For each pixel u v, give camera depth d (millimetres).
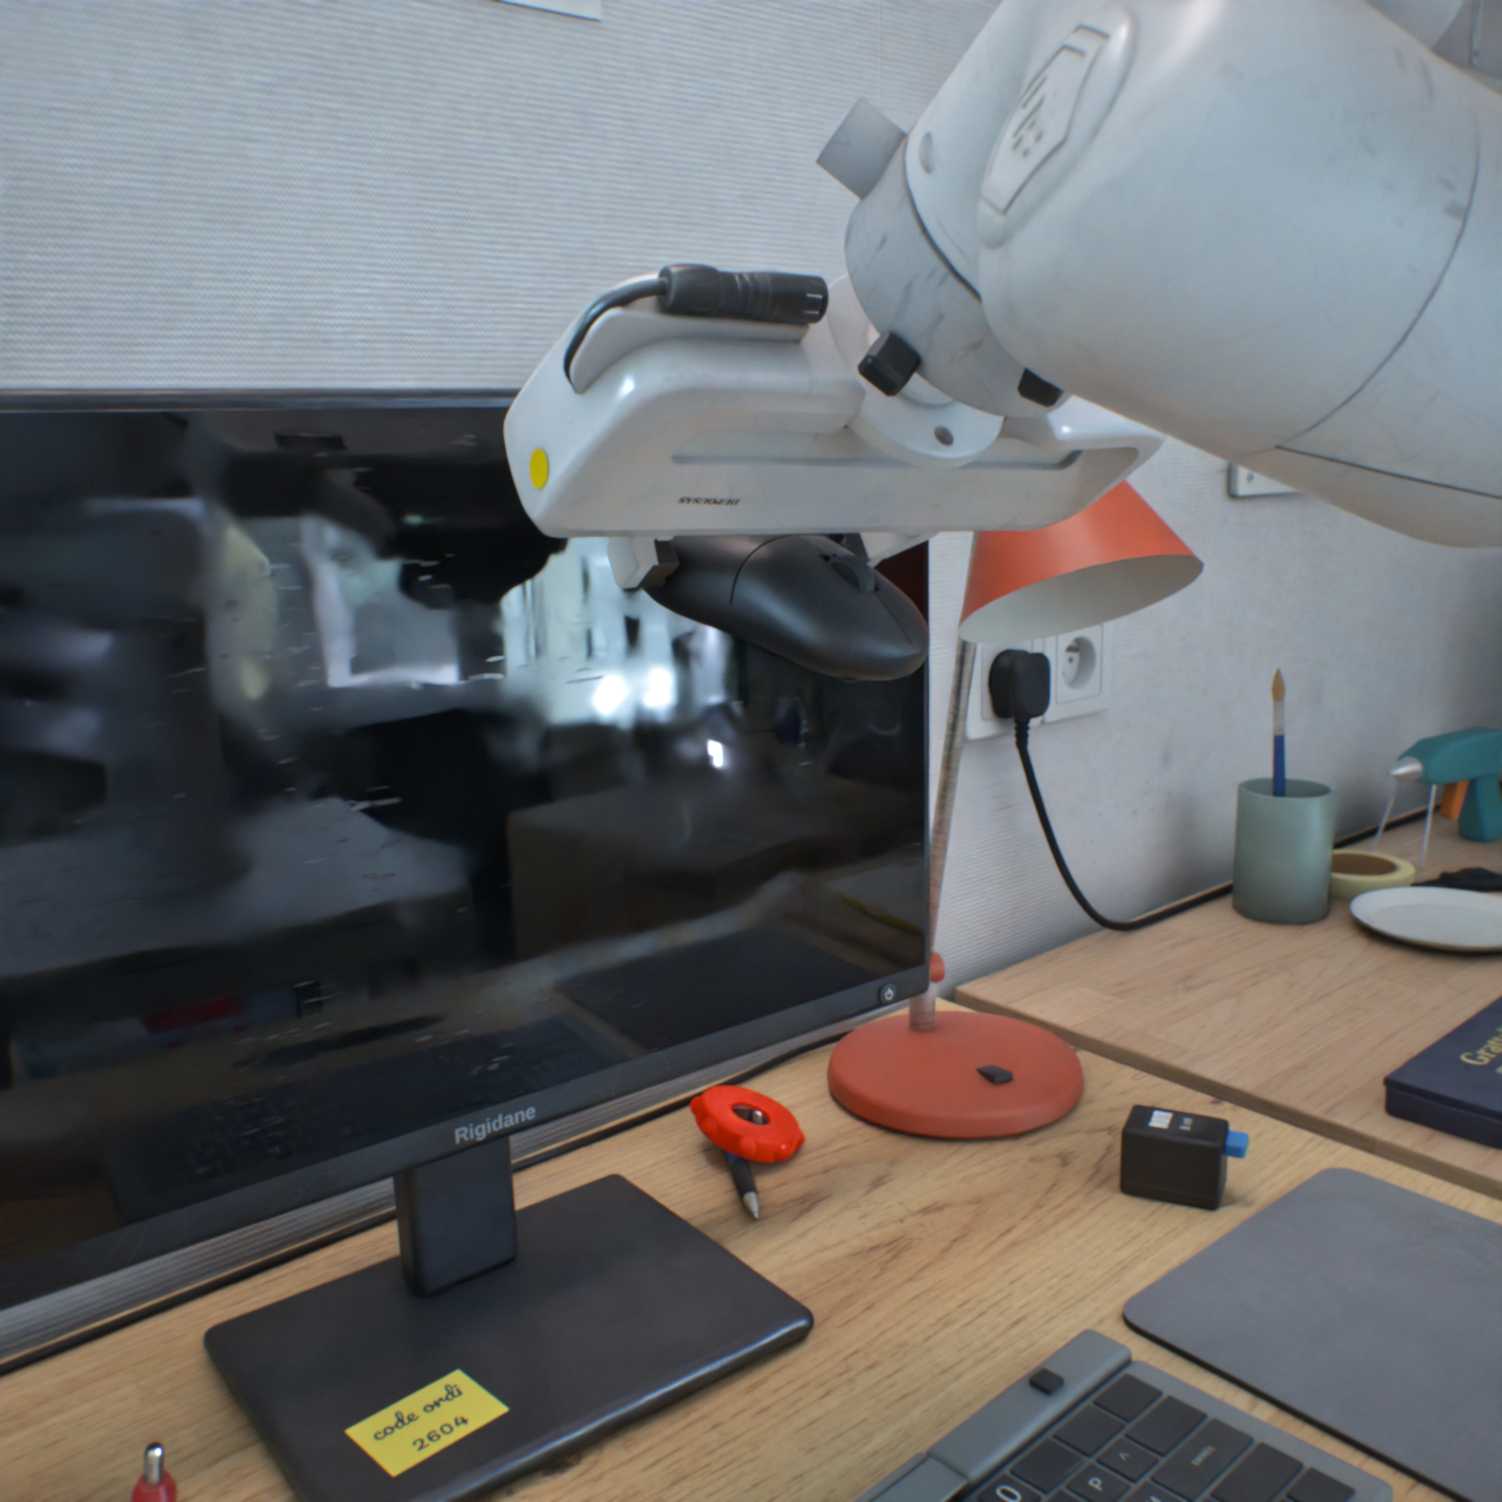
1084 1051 874
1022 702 953
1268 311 228
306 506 488
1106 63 224
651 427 353
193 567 468
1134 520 635
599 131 717
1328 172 218
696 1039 633
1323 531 1240
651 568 447
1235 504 1144
